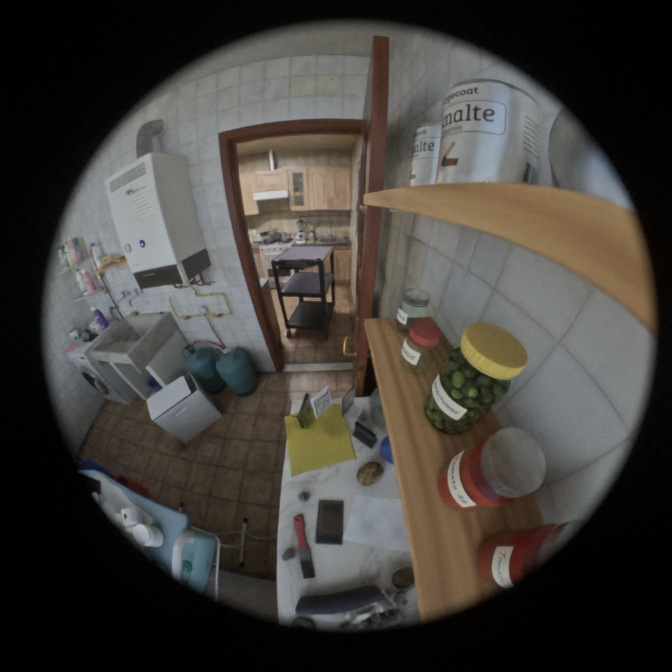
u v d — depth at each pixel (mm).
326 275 2466
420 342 311
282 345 2289
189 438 1211
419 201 109
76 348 838
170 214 727
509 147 90
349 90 628
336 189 2795
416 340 316
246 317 1493
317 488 497
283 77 535
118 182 470
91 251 815
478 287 333
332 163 2755
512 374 161
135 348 970
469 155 111
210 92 493
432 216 96
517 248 229
